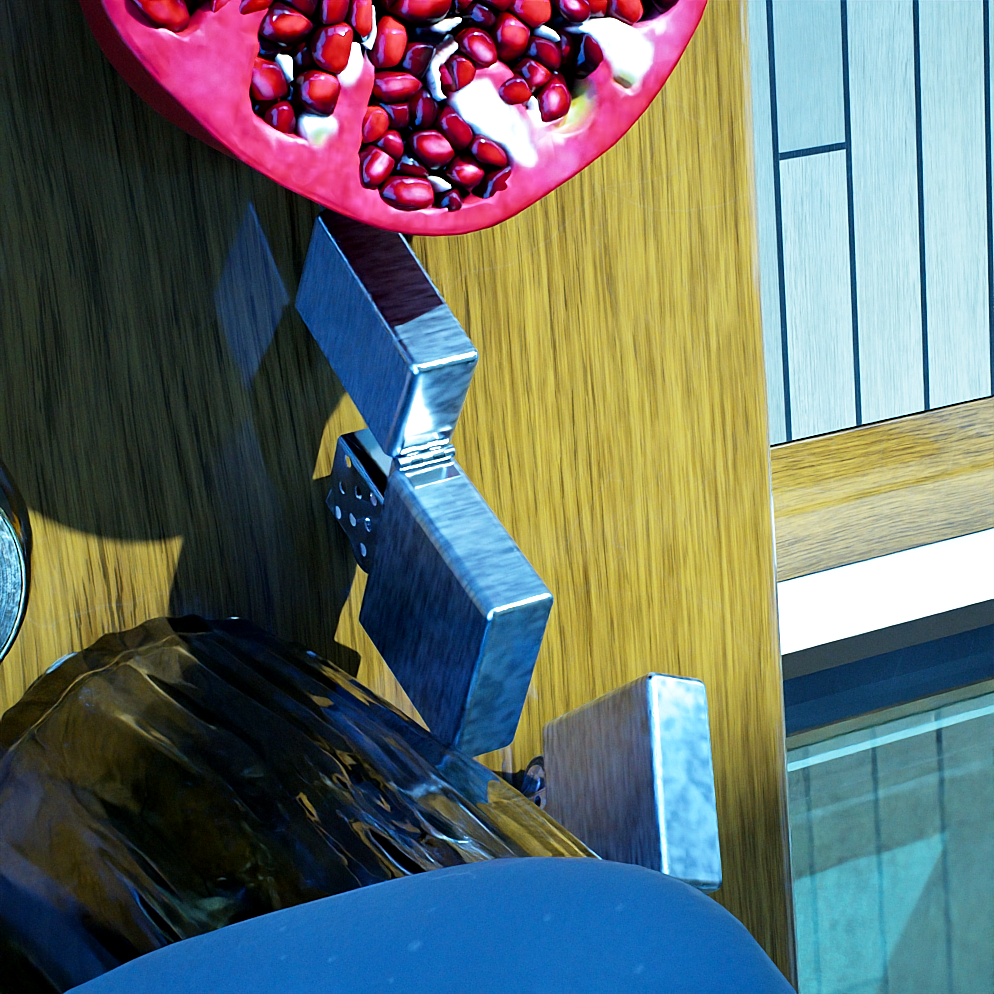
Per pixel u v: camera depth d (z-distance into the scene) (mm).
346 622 452
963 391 1616
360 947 94
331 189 379
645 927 89
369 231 417
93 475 423
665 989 86
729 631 494
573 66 393
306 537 445
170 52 365
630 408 472
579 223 458
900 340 1584
